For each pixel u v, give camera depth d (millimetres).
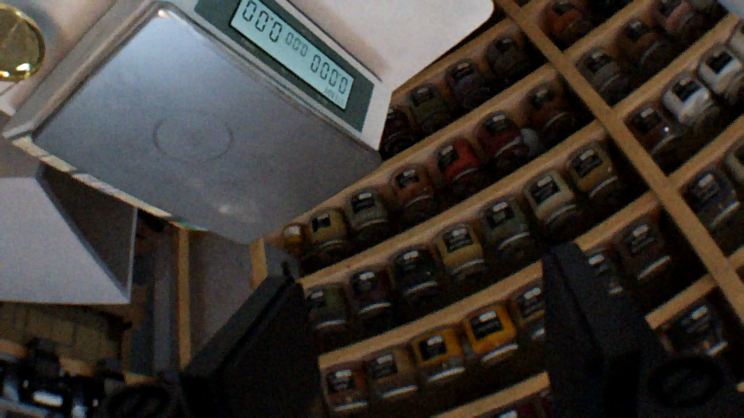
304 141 471
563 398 51
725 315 644
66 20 505
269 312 74
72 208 709
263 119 445
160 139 440
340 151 489
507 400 721
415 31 590
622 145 969
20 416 749
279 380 67
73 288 799
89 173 455
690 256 787
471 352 997
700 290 636
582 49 1262
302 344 80
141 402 51
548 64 1298
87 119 414
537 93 1280
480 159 1451
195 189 489
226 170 478
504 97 1319
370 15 566
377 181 1418
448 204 1479
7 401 828
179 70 399
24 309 1354
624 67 1358
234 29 433
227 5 434
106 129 424
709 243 675
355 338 1292
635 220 878
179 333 1345
